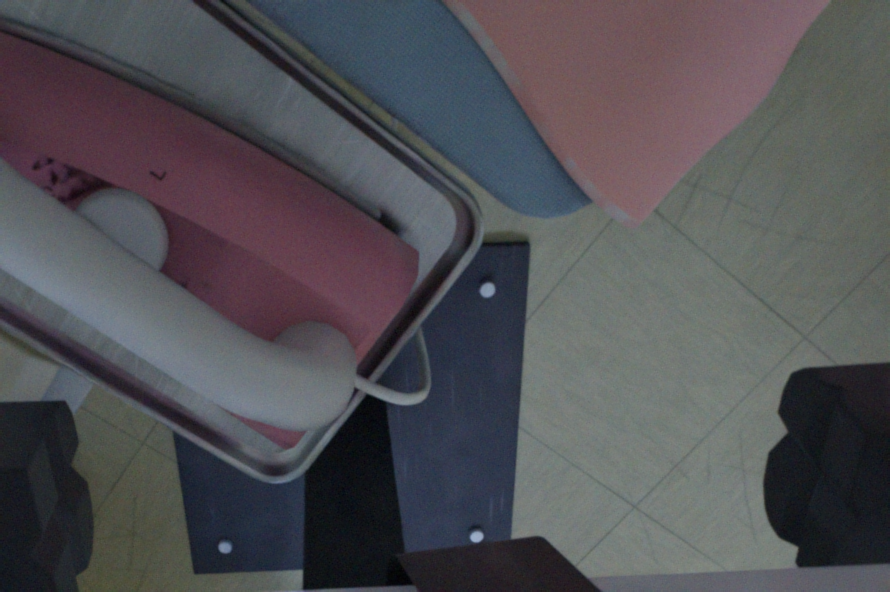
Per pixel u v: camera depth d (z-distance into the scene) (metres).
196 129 0.396
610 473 1.413
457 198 0.440
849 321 1.298
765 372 1.335
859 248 1.245
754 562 1.508
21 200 0.325
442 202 0.442
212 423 0.499
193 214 0.383
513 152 0.409
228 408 0.364
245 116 0.420
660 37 0.385
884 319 1.298
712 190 1.199
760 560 1.506
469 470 1.389
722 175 1.190
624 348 1.309
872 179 1.199
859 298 1.281
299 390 0.368
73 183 0.374
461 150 0.408
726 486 1.432
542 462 1.400
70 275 0.332
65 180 0.373
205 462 1.367
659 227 1.222
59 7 0.395
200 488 1.390
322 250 0.399
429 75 0.392
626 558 1.496
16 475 0.087
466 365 1.301
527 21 0.381
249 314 0.404
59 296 0.338
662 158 0.411
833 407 0.097
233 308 0.403
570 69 0.391
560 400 1.347
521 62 0.389
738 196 1.204
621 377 1.331
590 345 1.305
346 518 1.060
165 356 0.348
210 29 0.402
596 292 1.265
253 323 0.406
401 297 0.413
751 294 1.273
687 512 1.454
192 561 1.459
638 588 0.056
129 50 0.405
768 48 0.392
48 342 0.465
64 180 0.373
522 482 1.416
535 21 0.381
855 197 1.210
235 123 0.414
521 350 1.292
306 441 0.505
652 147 0.407
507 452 1.375
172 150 0.383
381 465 1.149
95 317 0.341
